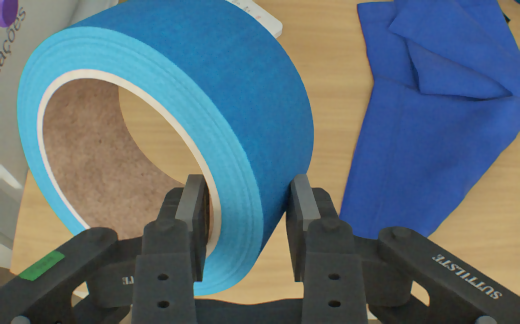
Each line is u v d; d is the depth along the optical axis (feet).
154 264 0.296
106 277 0.348
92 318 0.343
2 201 2.104
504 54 1.062
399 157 0.972
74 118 0.551
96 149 0.605
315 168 0.964
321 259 0.312
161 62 0.374
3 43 0.649
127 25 0.388
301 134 0.507
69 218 0.568
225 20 0.461
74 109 0.542
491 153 0.944
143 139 0.964
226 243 0.467
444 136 0.985
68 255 0.323
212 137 0.397
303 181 0.495
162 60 0.372
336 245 0.362
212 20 0.448
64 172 0.549
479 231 0.925
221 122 0.384
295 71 0.510
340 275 0.293
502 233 0.926
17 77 0.727
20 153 0.769
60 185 0.541
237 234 0.453
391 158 0.973
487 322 0.263
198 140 0.405
